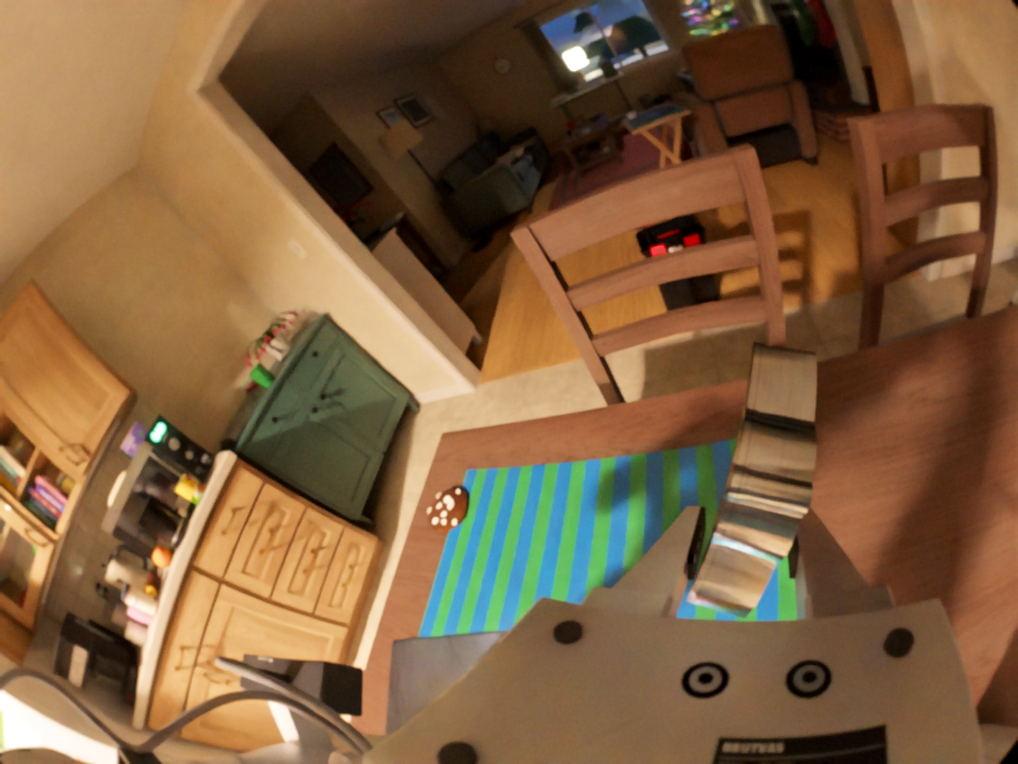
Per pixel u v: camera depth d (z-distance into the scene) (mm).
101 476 875
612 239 2256
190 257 1432
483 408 1879
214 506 953
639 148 3186
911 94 368
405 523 1636
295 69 1756
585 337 694
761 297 511
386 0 1571
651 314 1612
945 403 179
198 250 1475
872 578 165
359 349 1971
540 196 3731
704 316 585
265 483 1139
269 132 2516
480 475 544
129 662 475
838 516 224
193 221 1392
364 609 1390
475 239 3896
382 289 1583
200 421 1397
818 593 50
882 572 160
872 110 1049
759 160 1643
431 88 4042
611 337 682
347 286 1589
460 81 4567
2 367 384
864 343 480
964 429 149
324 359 1698
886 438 224
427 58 3899
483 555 443
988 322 148
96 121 540
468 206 3510
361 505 1687
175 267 1353
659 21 3132
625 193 487
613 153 3107
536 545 412
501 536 449
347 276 1538
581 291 629
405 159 3318
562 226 555
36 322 541
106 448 877
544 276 623
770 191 1622
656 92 4044
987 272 220
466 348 2163
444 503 528
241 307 1694
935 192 235
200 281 1484
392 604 461
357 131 2781
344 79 2681
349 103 2720
